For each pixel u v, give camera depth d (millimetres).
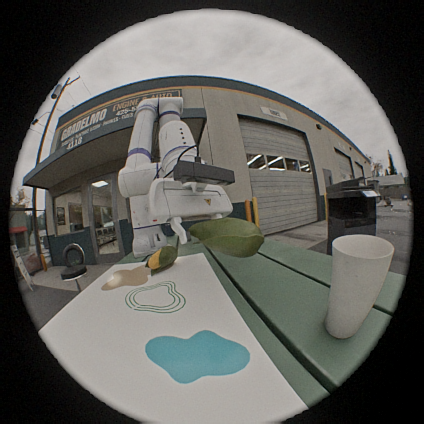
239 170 3257
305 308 142
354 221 814
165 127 302
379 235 1211
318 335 86
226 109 3102
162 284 295
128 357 87
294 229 3753
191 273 349
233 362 91
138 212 588
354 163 5411
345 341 54
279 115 3521
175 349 114
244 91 3202
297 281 218
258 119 3445
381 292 65
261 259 374
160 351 109
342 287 74
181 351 112
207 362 95
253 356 94
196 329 151
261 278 270
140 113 476
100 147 1818
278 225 3853
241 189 3290
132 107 2402
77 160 1766
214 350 112
